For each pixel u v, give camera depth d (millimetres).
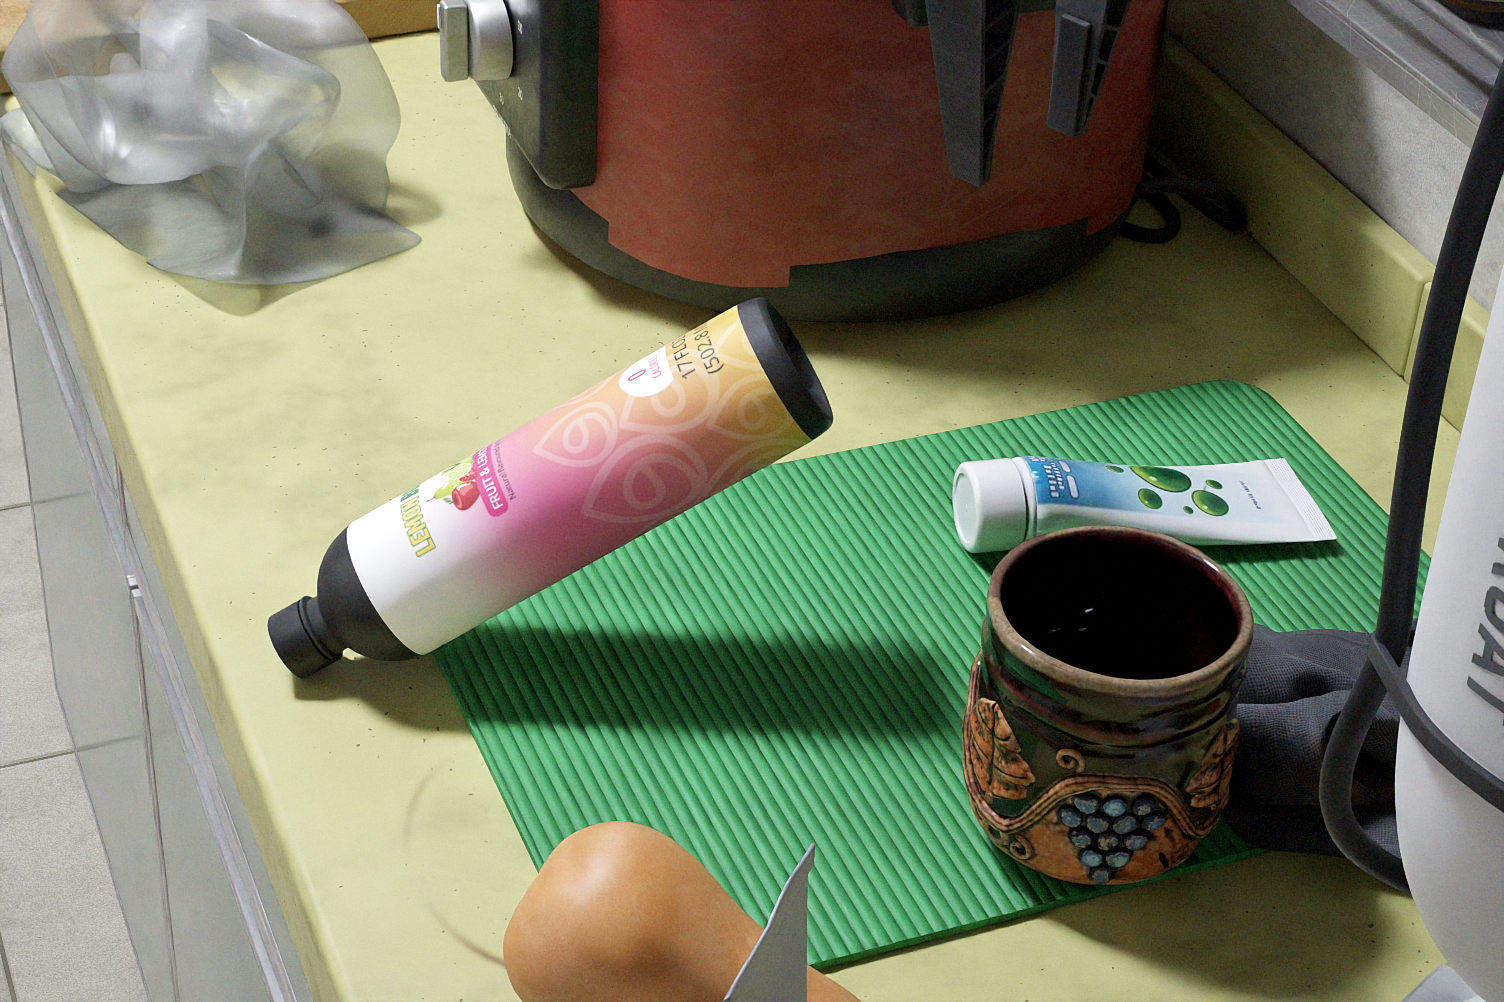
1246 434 1102
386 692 948
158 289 1159
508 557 910
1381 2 973
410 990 833
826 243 1117
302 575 1001
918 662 970
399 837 888
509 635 971
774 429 897
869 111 1084
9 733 2048
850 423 1101
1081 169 1149
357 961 841
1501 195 1086
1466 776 486
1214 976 855
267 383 1104
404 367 1119
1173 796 842
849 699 951
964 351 1151
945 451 1081
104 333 1129
